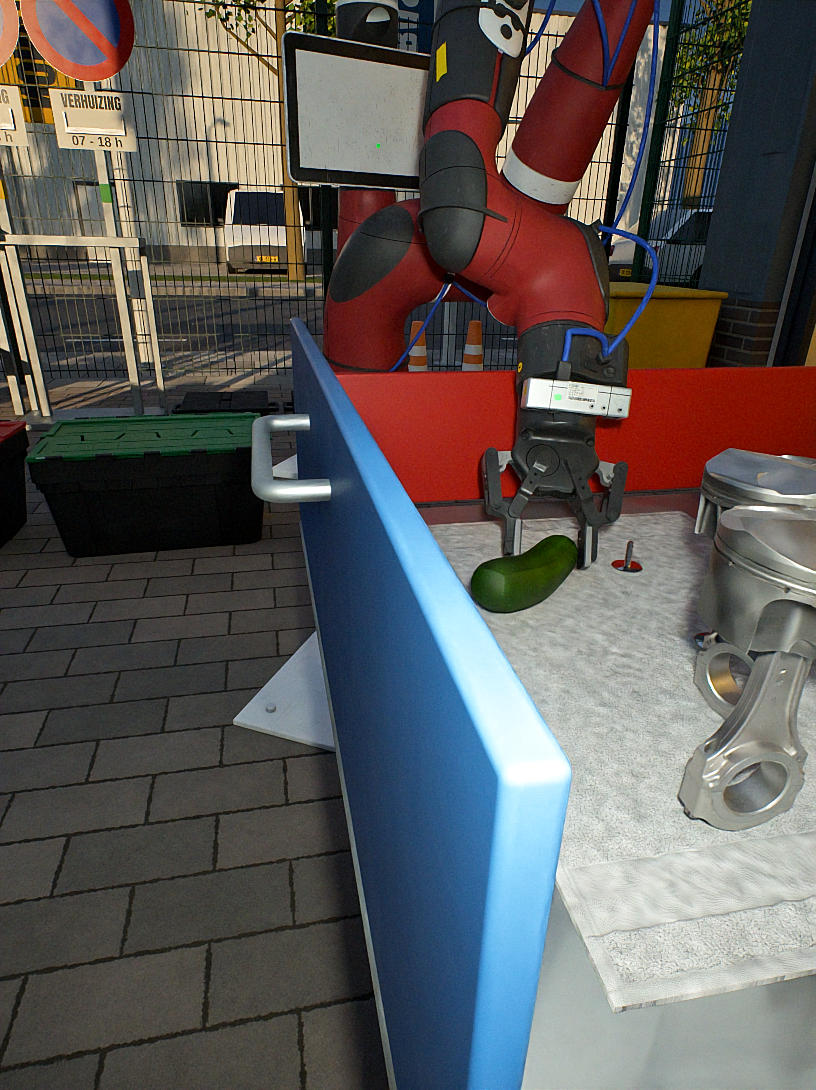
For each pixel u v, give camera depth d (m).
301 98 0.842
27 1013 0.754
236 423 2.027
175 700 1.272
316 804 1.045
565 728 0.438
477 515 0.792
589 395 0.569
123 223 4.109
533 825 0.103
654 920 0.314
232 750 1.151
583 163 0.865
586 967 0.297
